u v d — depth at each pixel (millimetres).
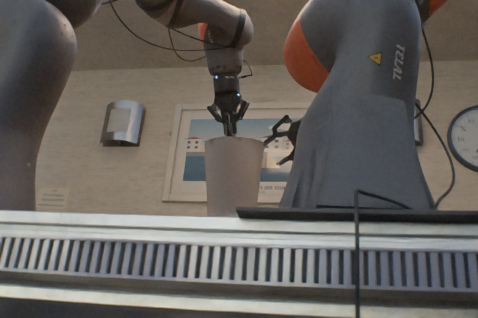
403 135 614
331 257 534
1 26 854
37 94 850
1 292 607
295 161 720
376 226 583
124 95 3212
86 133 3131
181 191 2853
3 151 783
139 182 2930
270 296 572
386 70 712
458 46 2851
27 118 835
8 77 820
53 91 883
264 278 533
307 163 687
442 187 2656
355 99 639
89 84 3292
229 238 601
